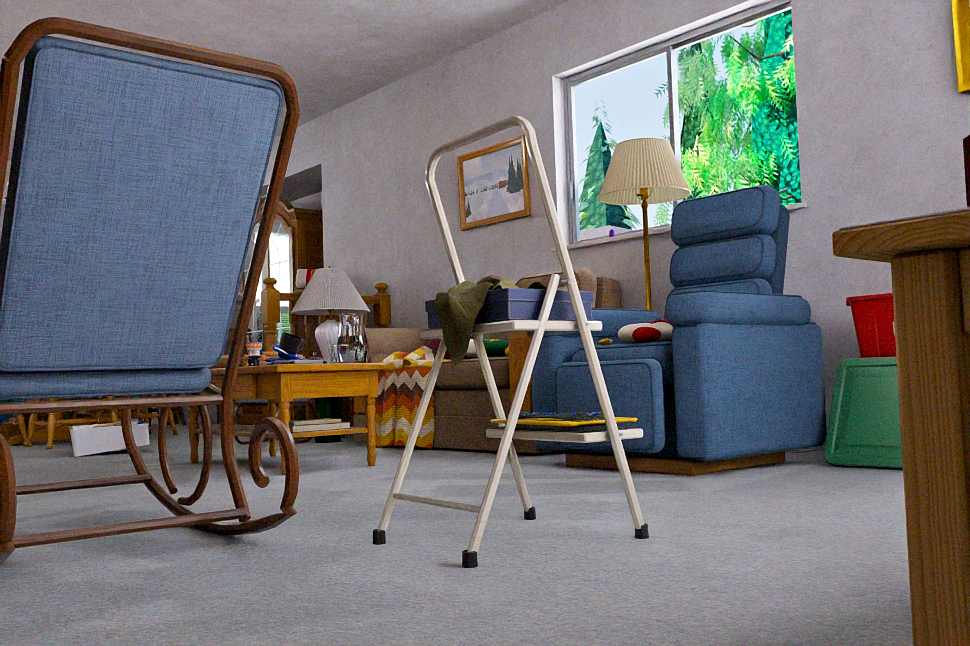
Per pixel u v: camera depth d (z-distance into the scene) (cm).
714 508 235.2
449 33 555.2
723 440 300.1
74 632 134.6
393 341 514.5
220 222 196.7
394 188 640.3
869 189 377.7
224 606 147.5
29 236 175.0
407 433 469.4
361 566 175.9
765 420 316.4
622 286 479.2
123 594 158.5
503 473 336.7
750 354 313.2
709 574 159.4
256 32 543.8
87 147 173.5
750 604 138.2
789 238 405.4
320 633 129.9
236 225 199.2
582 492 275.4
